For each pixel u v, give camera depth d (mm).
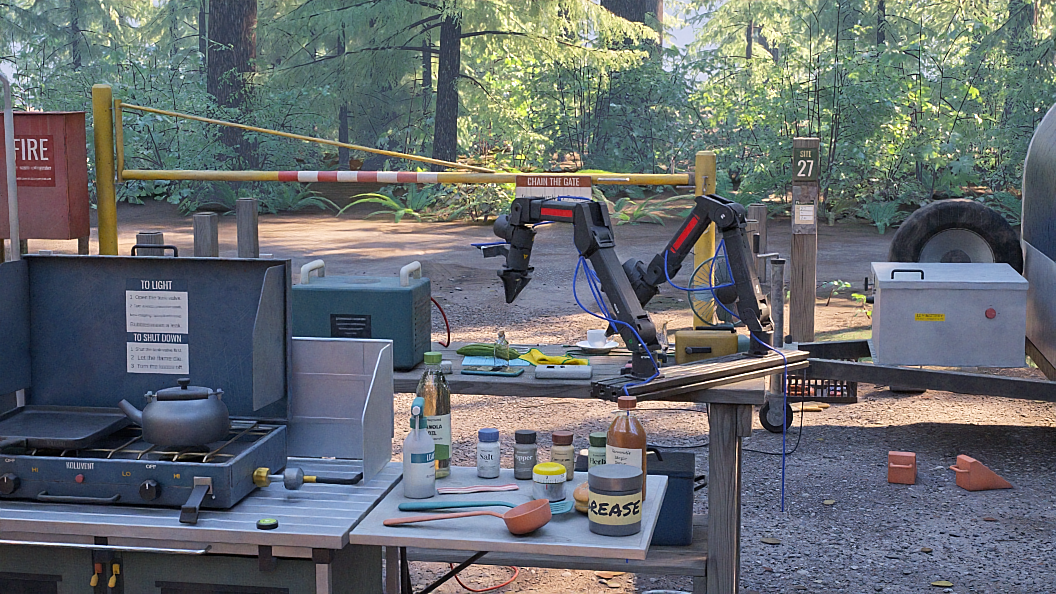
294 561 2632
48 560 2714
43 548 2712
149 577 2684
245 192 17463
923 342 6293
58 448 2773
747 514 5502
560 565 3932
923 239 6986
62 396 3106
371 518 2674
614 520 2561
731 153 21933
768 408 6723
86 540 2670
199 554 2597
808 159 8302
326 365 3045
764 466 6183
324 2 18715
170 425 2781
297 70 19263
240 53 18207
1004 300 6212
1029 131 19021
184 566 2669
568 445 2908
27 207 8927
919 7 32143
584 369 3881
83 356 3090
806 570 4881
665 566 3884
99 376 3087
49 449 2874
